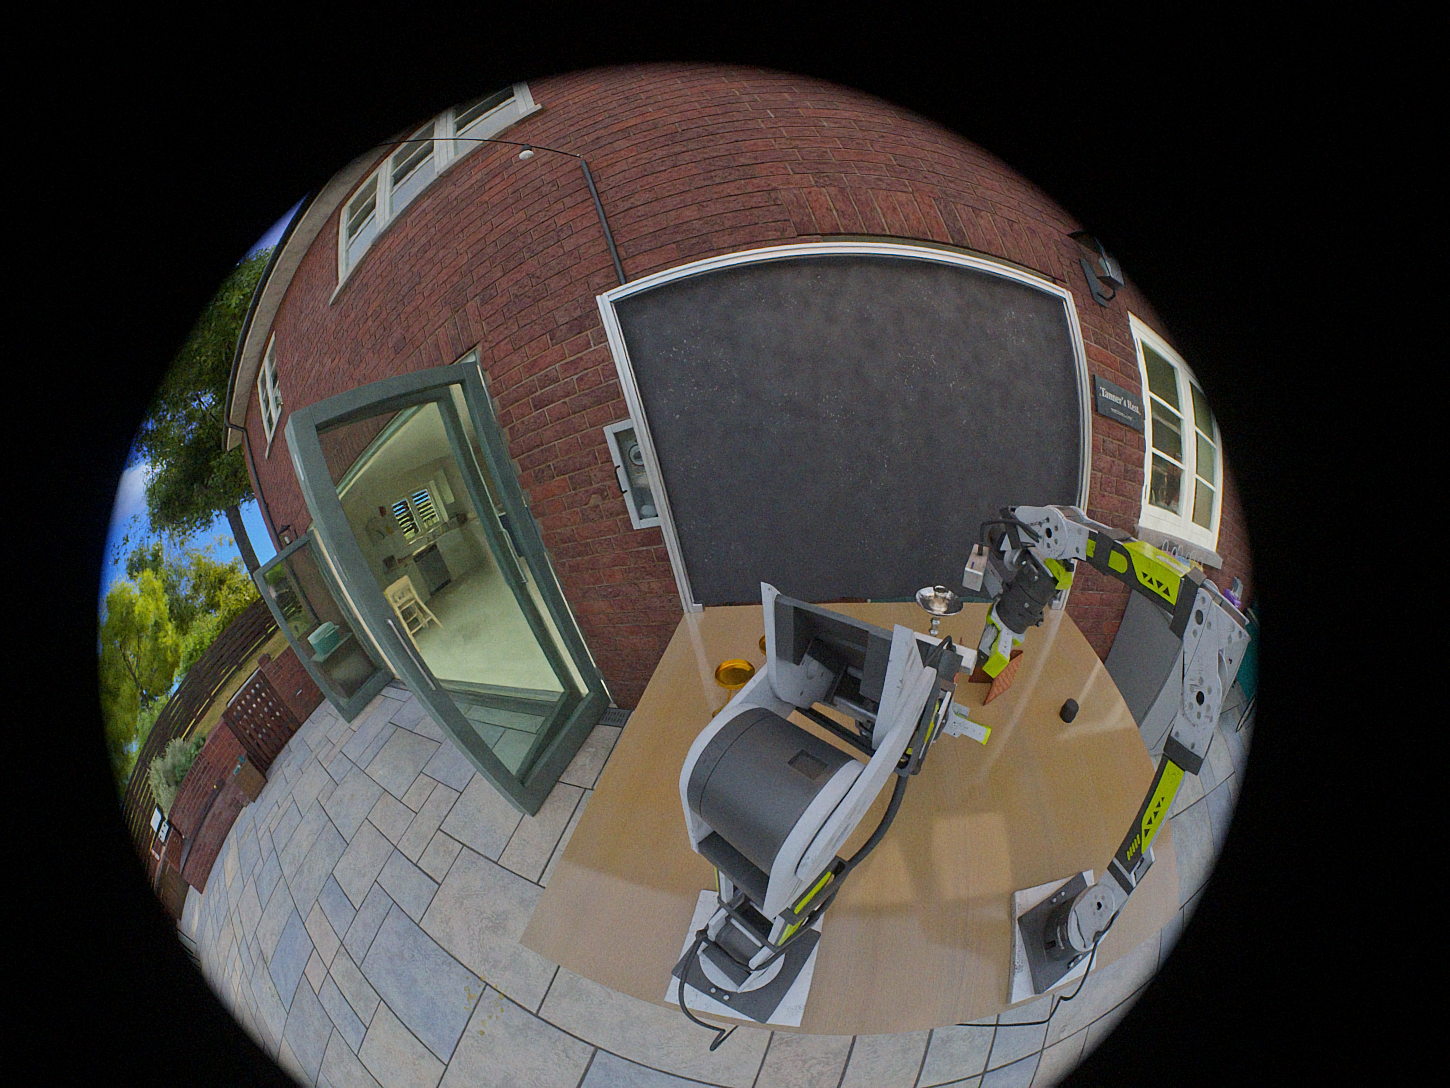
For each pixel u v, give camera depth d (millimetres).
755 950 237
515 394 1124
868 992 254
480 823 1622
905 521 760
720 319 592
